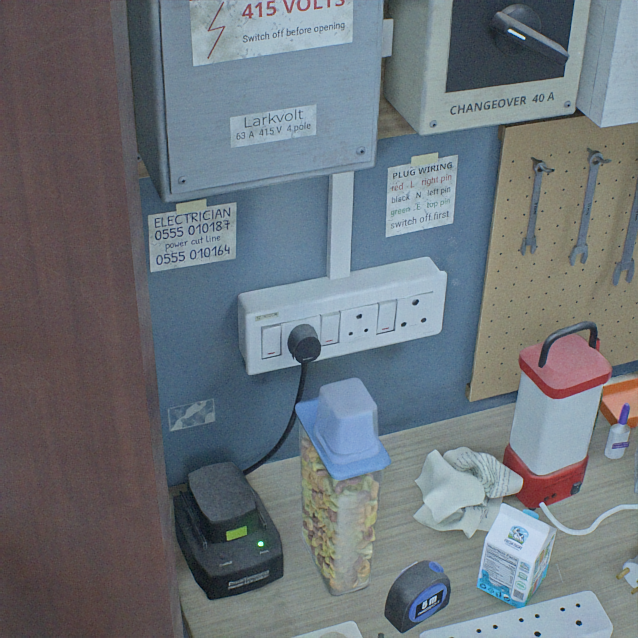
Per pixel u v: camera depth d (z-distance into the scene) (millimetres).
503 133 1210
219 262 1194
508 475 1326
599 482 1380
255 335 1214
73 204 611
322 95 969
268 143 979
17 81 566
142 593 816
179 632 879
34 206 612
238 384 1307
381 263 1275
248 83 936
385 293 1244
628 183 1316
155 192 1115
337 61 954
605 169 1290
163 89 914
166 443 1321
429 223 1263
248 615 1209
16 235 625
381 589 1242
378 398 1404
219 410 1320
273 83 945
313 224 1208
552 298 1386
